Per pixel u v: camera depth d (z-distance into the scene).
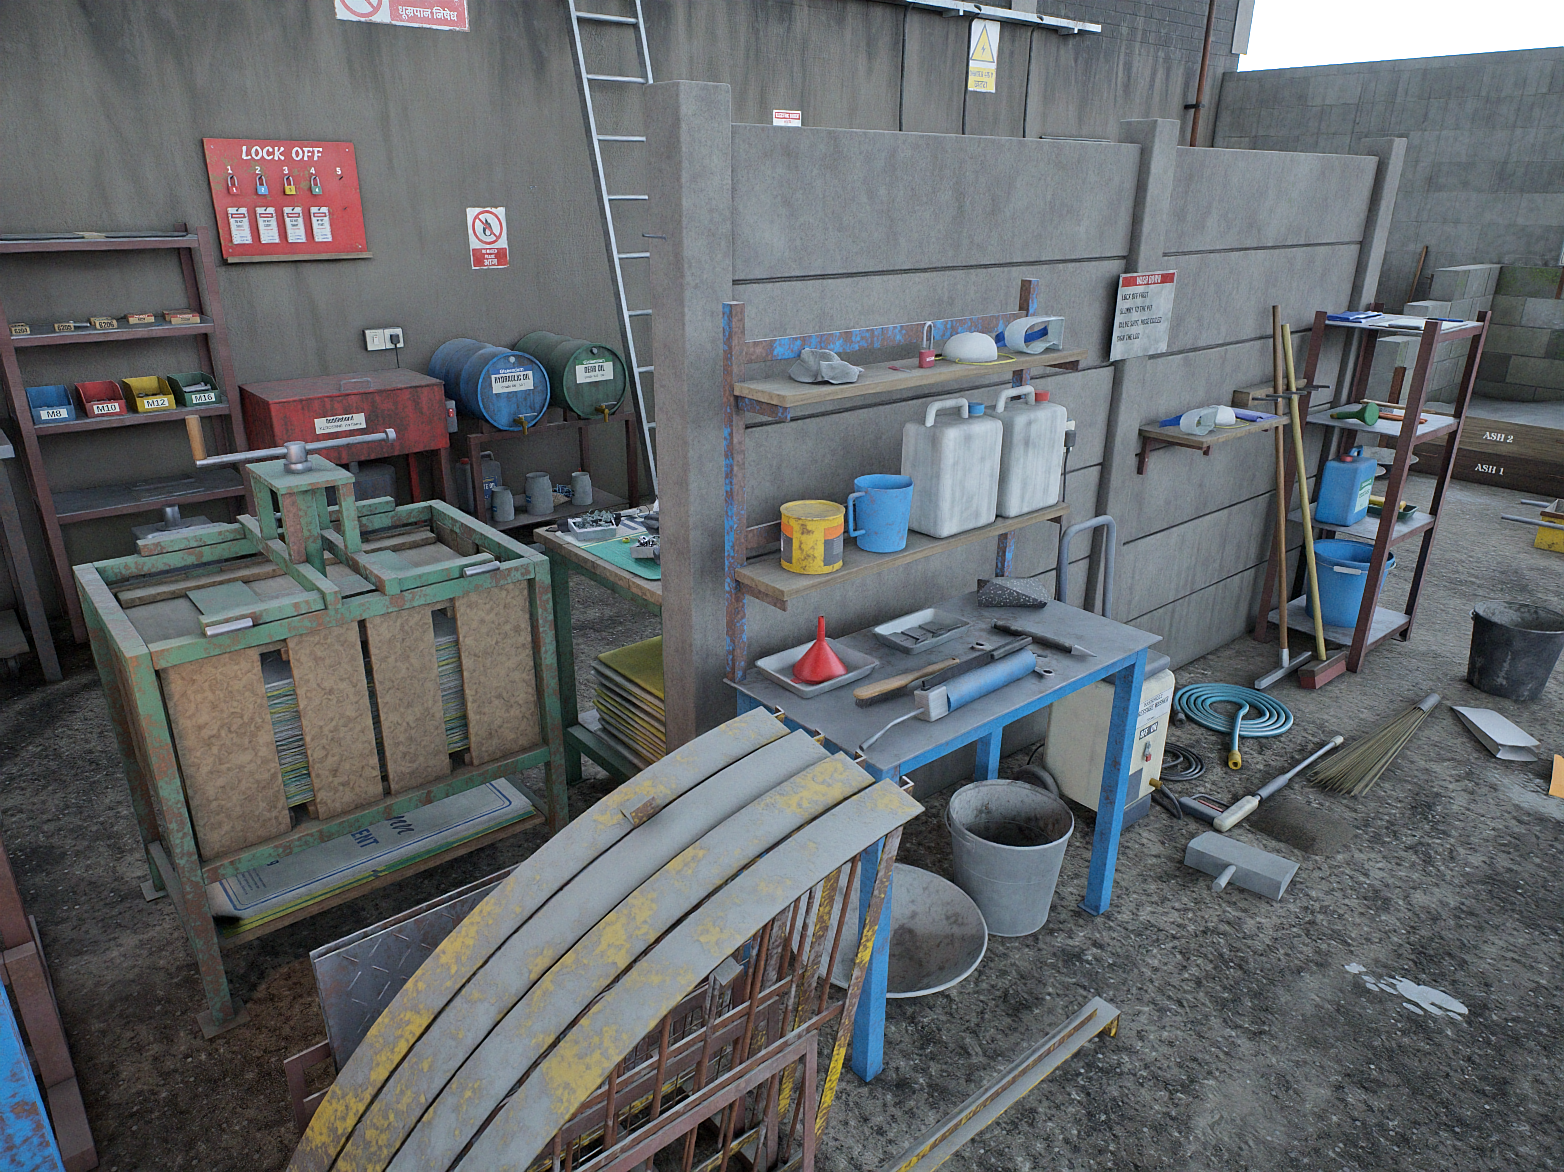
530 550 2.477
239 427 4.235
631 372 5.203
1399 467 3.622
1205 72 8.274
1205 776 3.209
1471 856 2.832
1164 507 3.507
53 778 3.159
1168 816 3.004
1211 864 2.740
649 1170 1.542
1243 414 3.345
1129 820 2.940
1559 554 5.189
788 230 2.159
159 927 2.531
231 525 2.537
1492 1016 2.284
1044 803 2.619
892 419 2.523
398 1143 1.333
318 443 2.321
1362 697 3.715
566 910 1.400
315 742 2.218
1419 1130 2.006
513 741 2.543
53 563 4.256
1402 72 7.679
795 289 2.221
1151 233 2.944
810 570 1.989
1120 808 2.498
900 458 2.582
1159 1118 2.028
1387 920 2.582
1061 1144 1.972
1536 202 7.247
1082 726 2.840
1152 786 2.926
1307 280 3.722
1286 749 3.367
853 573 2.022
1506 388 7.490
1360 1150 1.963
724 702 2.379
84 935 2.502
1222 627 4.078
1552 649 3.606
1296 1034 2.232
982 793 2.659
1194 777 3.188
